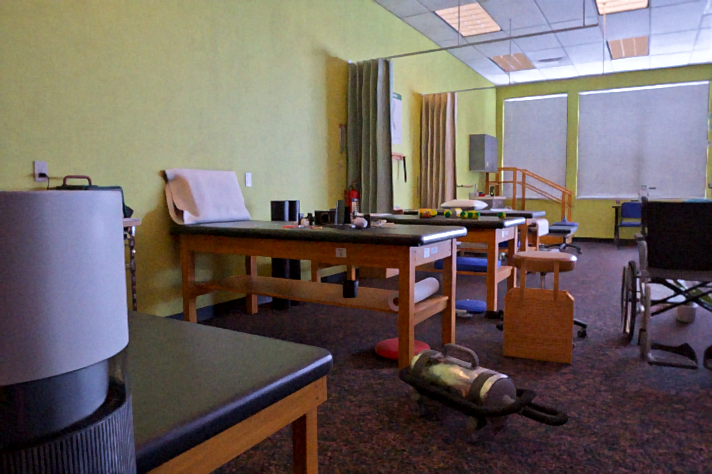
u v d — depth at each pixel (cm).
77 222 51.1
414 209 652.6
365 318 380.8
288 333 340.1
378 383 248.7
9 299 46.7
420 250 262.4
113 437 56.3
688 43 736.0
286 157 456.4
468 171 905.7
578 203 978.2
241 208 380.5
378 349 289.5
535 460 174.3
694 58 817.5
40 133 270.4
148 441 93.2
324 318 381.3
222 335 163.1
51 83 274.1
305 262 487.9
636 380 248.1
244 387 118.8
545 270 305.1
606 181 952.6
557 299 274.1
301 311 404.7
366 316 387.0
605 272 594.6
